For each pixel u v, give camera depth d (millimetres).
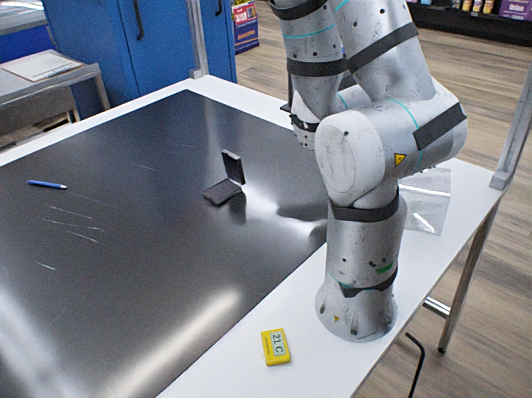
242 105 1593
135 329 810
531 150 2721
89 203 1135
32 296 885
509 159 1105
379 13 585
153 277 914
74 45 1980
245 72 4015
